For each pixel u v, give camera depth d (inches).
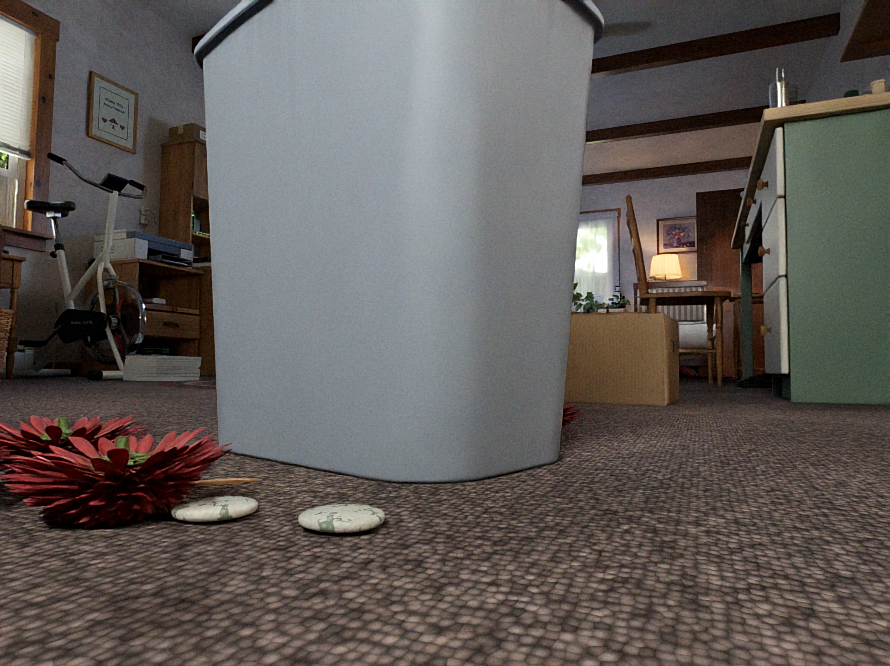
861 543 10.75
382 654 6.40
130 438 13.77
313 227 17.81
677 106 221.52
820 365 58.87
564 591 8.27
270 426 19.15
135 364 111.69
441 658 6.33
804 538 11.03
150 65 164.79
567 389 53.85
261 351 19.53
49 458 10.79
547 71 18.27
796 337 59.82
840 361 58.24
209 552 9.82
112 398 53.12
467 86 15.63
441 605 7.74
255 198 19.87
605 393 52.29
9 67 131.56
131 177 158.77
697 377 234.01
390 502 13.58
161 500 11.56
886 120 57.94
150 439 13.78
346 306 16.86
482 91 15.91
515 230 17.18
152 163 164.95
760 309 239.20
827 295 58.99
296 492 14.55
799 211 60.38
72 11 144.36
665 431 29.93
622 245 295.39
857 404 56.84
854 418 39.67
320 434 17.50
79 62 145.82
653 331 50.78
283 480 16.05
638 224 292.99
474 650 6.52
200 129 165.53
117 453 10.98
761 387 111.76
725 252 245.57
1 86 130.43
